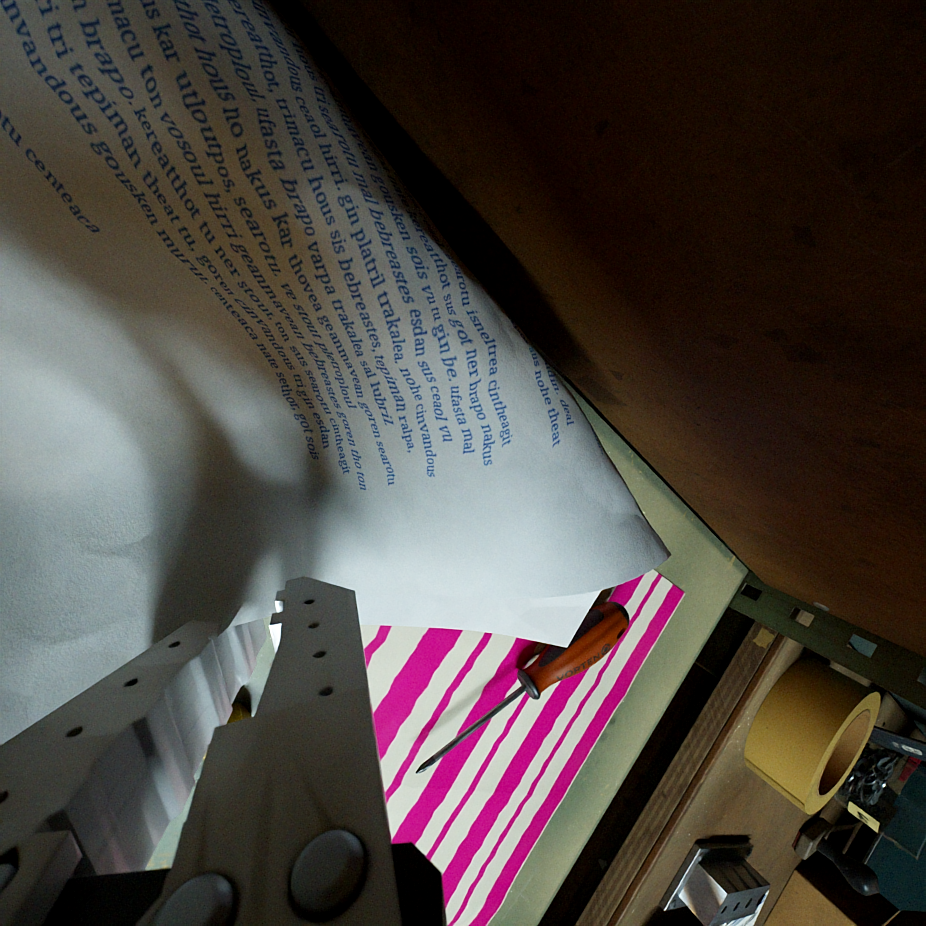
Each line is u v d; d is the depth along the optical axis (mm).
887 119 58
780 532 229
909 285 75
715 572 356
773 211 77
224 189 77
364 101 112
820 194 70
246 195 78
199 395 110
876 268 76
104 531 107
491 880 314
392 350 92
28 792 55
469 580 121
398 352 92
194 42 71
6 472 109
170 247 86
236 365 108
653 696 361
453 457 104
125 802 64
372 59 98
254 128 74
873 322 86
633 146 81
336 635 82
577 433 110
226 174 76
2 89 71
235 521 105
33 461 109
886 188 65
